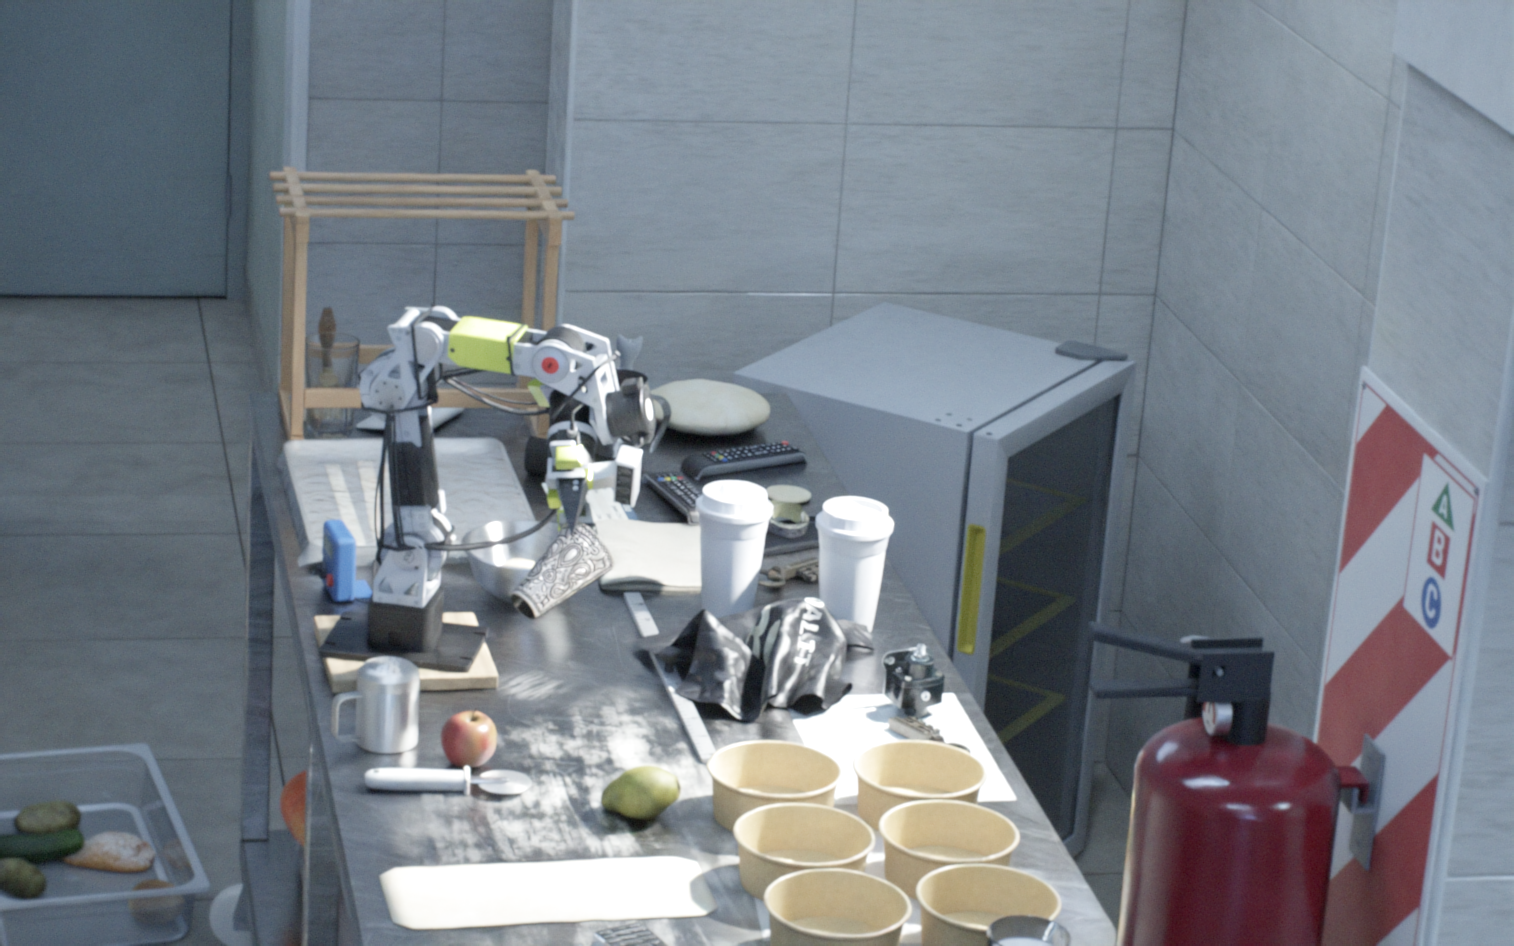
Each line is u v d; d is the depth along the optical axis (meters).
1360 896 2.896
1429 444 2.753
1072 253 6.051
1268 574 5.570
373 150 6.995
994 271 6.034
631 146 5.838
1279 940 2.813
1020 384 5.588
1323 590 5.340
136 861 5.733
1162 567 6.074
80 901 5.431
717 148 5.867
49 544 7.015
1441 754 2.733
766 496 4.554
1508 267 2.618
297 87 6.909
